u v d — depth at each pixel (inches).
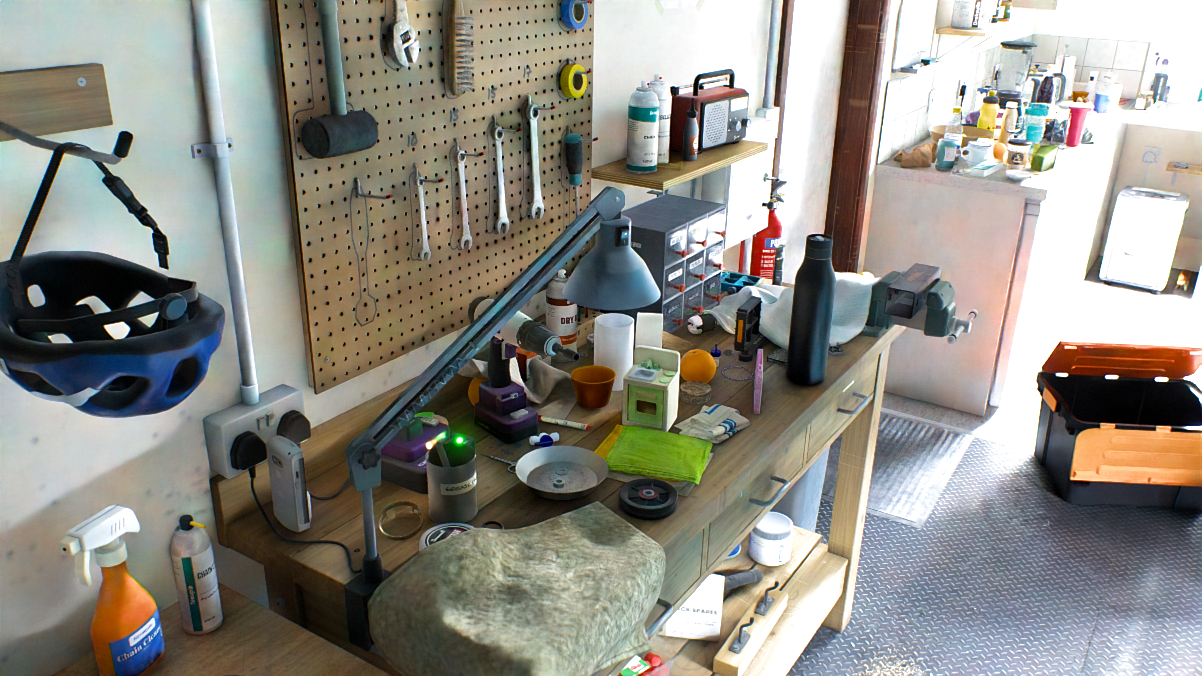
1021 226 140.14
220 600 53.15
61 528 48.93
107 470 50.36
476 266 70.44
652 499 58.50
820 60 130.54
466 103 65.57
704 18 92.57
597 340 73.00
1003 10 173.81
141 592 46.98
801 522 109.22
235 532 56.06
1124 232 203.50
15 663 48.50
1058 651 101.19
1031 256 140.36
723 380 76.12
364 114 55.86
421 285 65.92
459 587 50.37
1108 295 203.50
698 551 63.67
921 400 155.17
